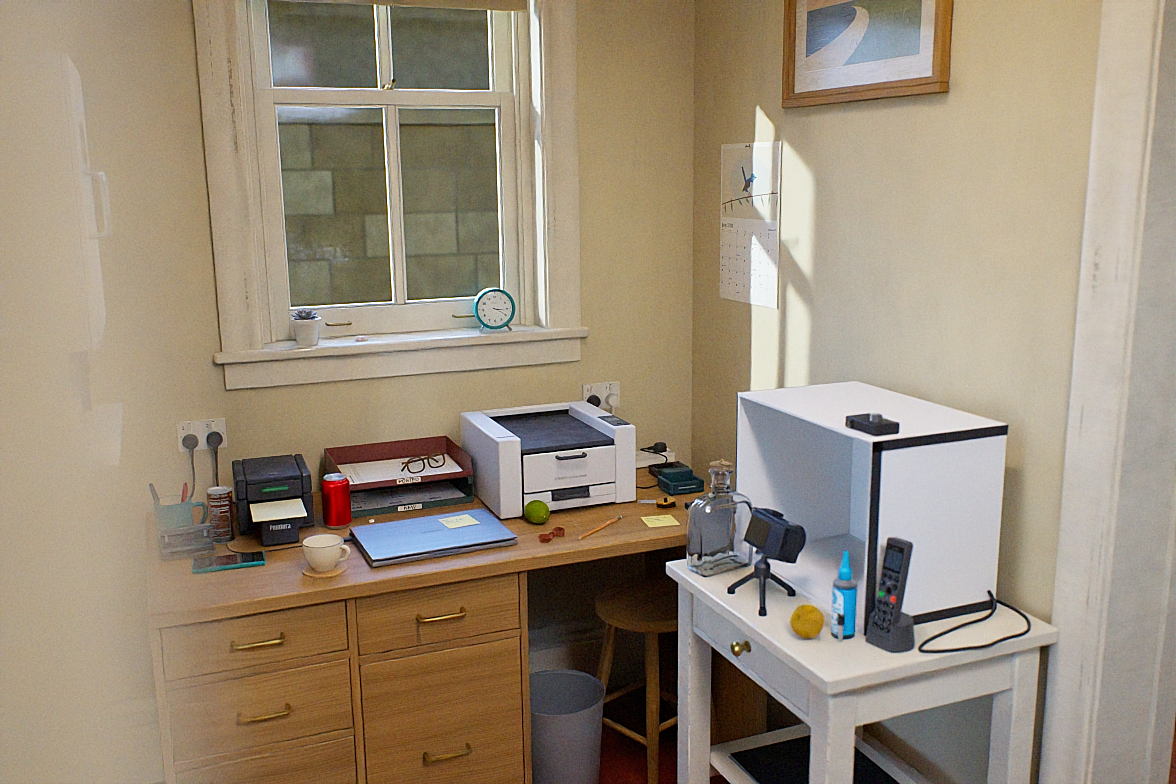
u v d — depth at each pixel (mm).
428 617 2306
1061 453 1937
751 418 2293
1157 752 1979
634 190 3060
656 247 3120
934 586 1976
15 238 85
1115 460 1824
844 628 1909
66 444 89
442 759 2344
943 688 1912
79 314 88
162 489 2719
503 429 2658
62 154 86
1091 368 1839
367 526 2493
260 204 2767
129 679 95
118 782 96
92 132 87
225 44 2574
